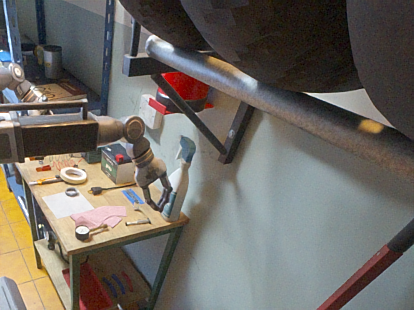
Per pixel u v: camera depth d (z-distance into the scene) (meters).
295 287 0.792
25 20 2.104
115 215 1.094
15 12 1.035
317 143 0.641
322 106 0.321
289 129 0.685
